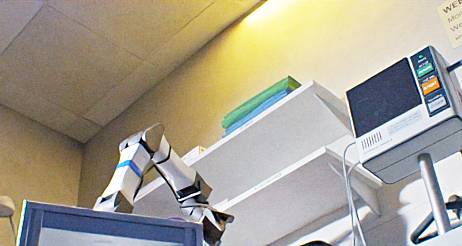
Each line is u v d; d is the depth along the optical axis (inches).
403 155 53.66
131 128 133.18
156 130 65.12
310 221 81.99
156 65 128.45
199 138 111.52
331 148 85.62
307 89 76.73
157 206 97.01
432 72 53.31
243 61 111.64
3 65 125.51
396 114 53.91
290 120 81.49
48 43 121.48
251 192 75.79
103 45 122.96
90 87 132.62
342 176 71.58
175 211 98.53
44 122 141.13
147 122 128.88
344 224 77.99
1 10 113.75
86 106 137.53
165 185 92.30
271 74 103.57
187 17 118.43
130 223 47.03
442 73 52.94
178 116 120.41
